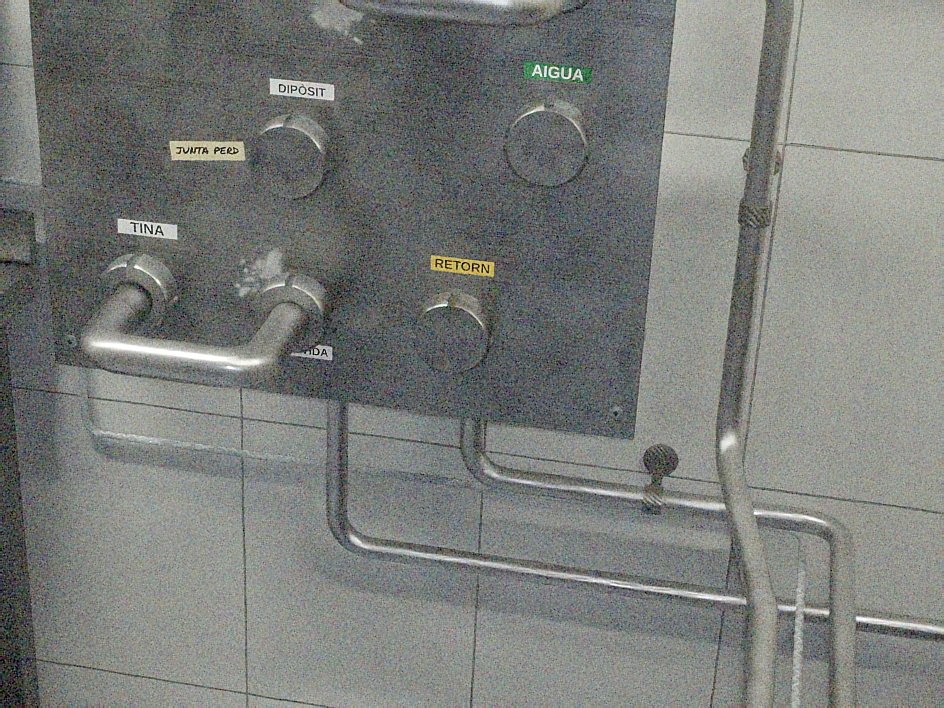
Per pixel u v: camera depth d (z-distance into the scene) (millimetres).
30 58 1818
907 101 1648
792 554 1891
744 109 1684
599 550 1940
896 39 1625
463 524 1962
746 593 1449
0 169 1884
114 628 2134
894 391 1782
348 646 2072
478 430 1790
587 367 1635
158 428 1990
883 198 1695
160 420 1985
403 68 1542
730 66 1668
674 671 1991
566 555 1952
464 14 1331
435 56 1531
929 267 1716
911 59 1630
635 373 1628
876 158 1678
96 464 2031
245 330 1695
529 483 1802
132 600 2109
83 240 1688
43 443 2033
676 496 1779
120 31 1583
